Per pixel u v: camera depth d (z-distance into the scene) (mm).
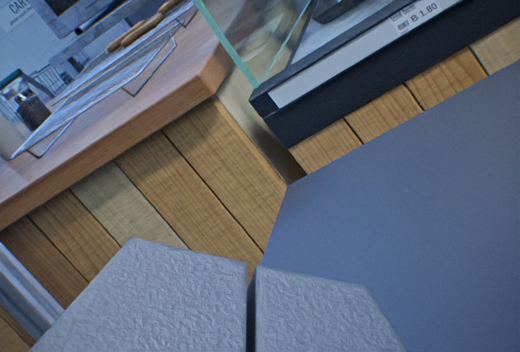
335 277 788
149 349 56
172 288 61
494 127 830
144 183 1296
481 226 701
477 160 797
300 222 941
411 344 631
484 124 849
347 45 1124
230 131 1225
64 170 1283
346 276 777
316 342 61
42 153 1457
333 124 1189
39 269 1418
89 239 1368
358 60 1131
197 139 1242
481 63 1107
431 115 950
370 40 1115
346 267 790
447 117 919
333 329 62
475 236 694
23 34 4206
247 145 1231
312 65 1147
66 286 1424
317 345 61
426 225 759
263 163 1241
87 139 1297
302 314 63
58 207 1349
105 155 1256
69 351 54
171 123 1238
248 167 1248
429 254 717
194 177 1273
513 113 828
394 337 63
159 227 1330
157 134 1251
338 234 857
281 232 952
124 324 57
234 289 63
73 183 1292
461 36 1091
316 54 1157
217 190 1277
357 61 1132
